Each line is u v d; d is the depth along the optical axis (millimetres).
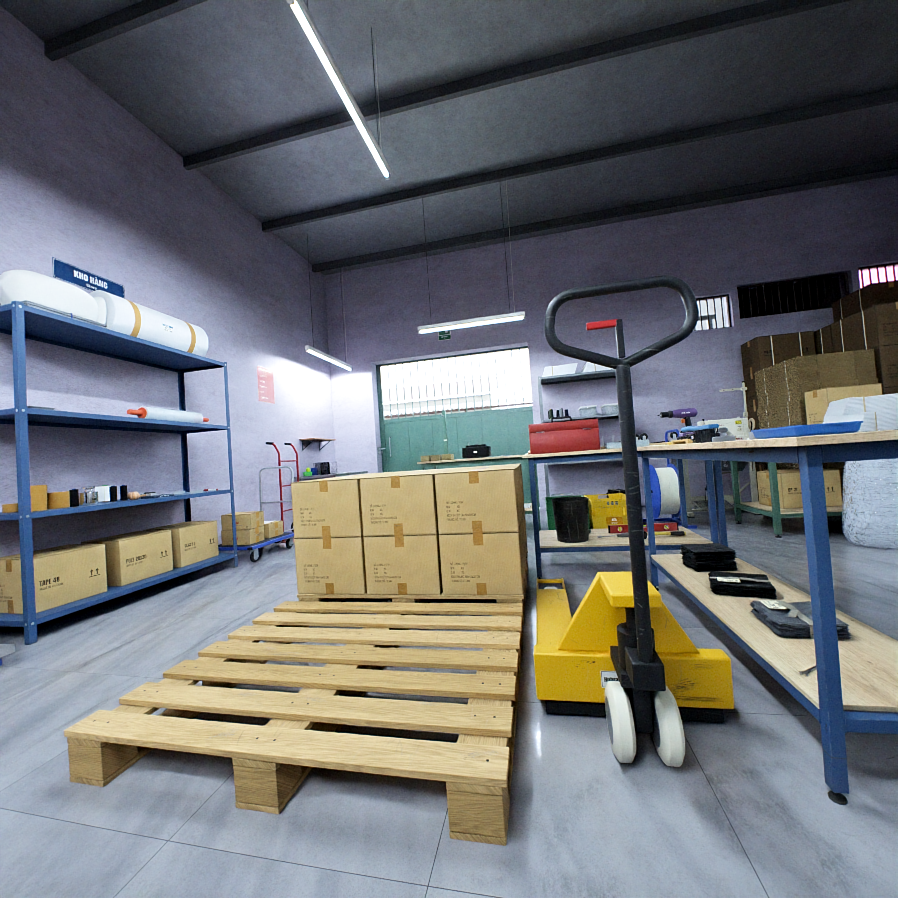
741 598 1512
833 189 4952
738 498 3801
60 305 2406
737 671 1377
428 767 865
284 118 3498
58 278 2722
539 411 5695
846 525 2839
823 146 4259
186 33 2747
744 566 1890
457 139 3875
